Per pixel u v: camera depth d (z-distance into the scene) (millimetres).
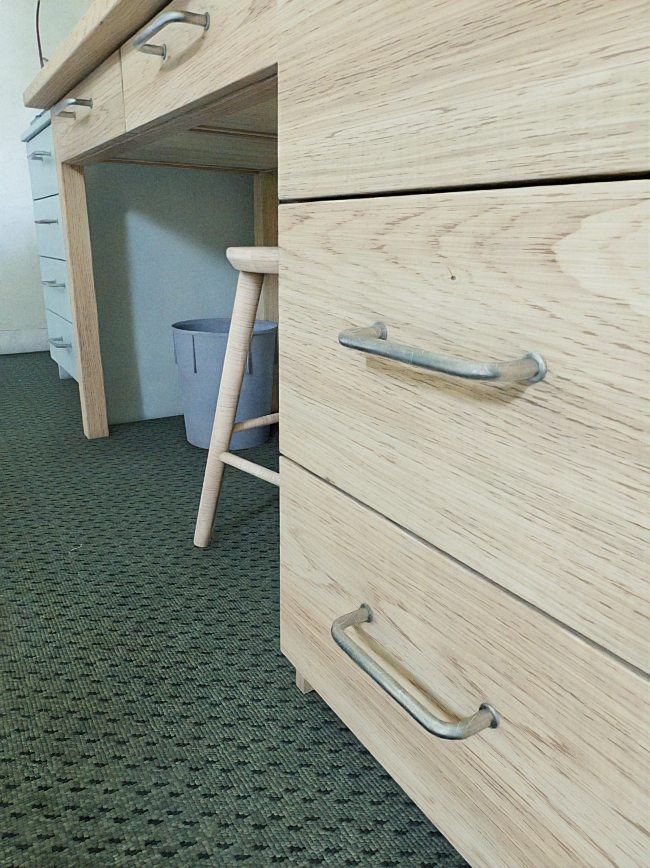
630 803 300
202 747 579
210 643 728
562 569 314
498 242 317
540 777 349
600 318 275
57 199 1546
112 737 588
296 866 470
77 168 1272
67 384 1961
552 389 302
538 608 338
